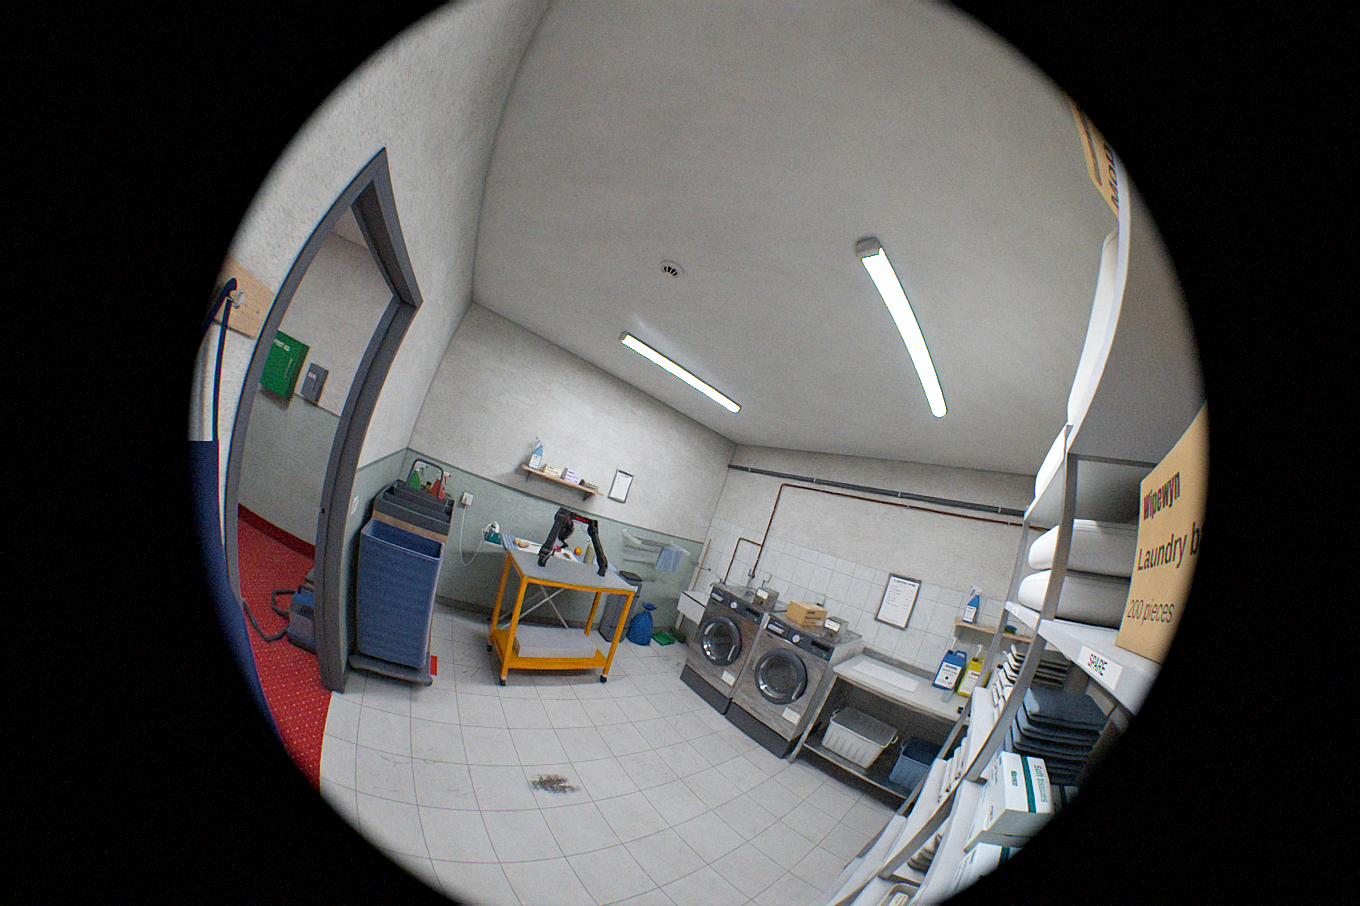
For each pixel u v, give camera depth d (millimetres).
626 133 654
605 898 379
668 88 488
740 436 3808
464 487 2300
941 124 342
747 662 2315
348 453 849
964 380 1199
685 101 524
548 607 2815
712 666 2478
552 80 455
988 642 1483
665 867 637
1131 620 90
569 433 2882
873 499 2640
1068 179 220
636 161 761
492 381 2390
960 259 674
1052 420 1032
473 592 2343
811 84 393
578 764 1215
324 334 1334
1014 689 324
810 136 539
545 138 679
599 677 2260
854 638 2085
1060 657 493
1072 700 244
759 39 310
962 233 590
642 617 3258
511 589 2579
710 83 458
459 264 1284
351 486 876
